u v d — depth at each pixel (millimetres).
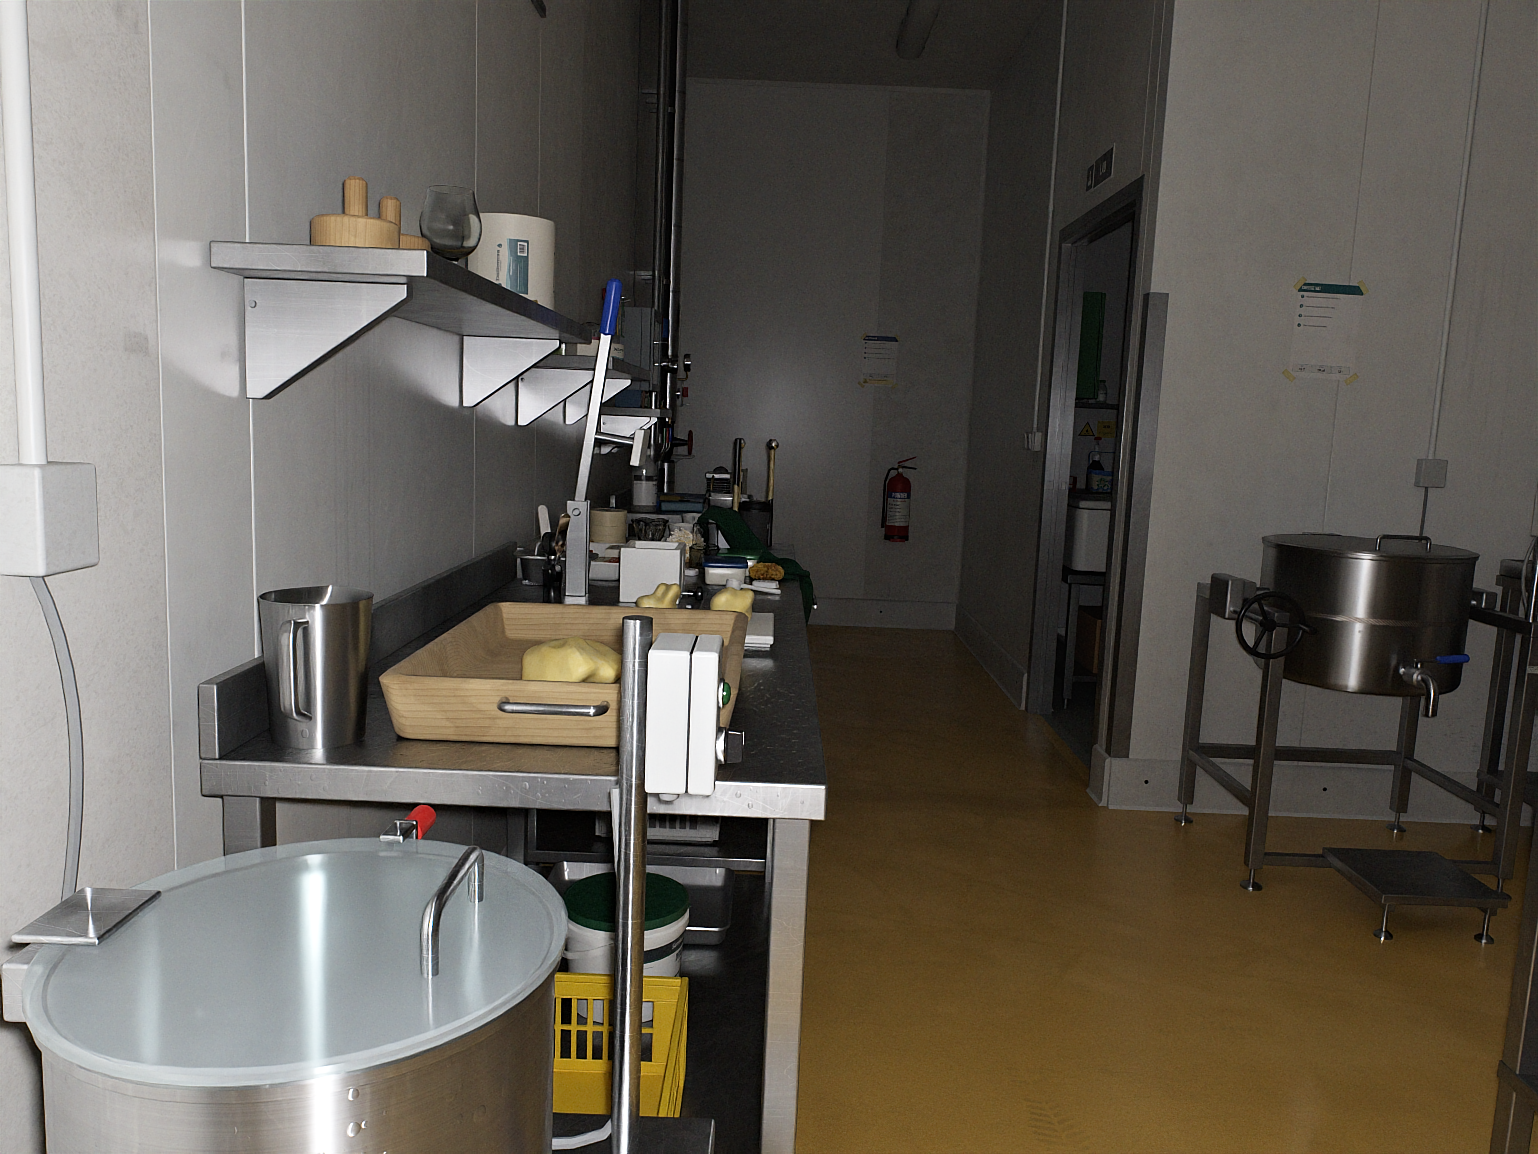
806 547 6900
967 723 4773
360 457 1705
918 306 6704
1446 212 3531
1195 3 3451
